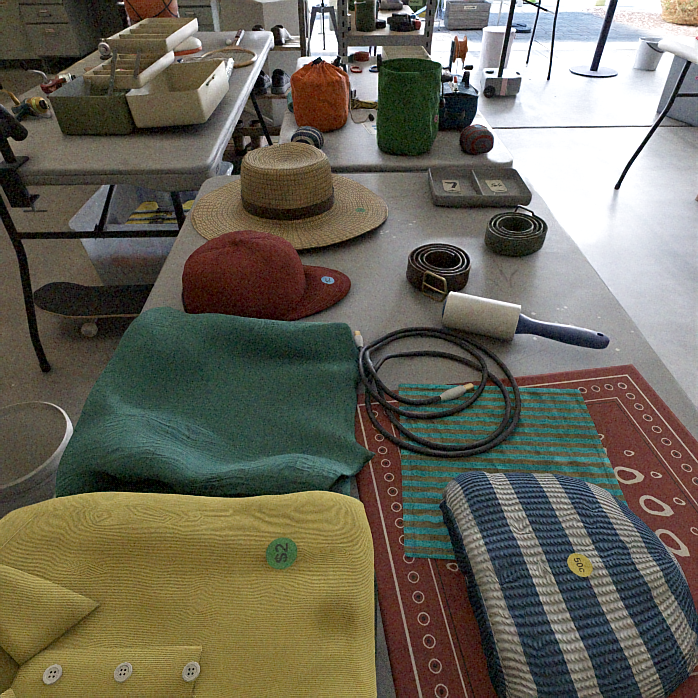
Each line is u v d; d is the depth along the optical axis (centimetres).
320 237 89.6
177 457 47.9
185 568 35.1
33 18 456.8
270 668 30.0
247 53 208.8
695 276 216.2
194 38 219.0
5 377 170.5
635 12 779.2
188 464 47.7
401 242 91.7
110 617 32.9
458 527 45.8
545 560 43.2
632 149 331.2
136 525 37.1
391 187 109.9
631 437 57.5
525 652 37.8
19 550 35.6
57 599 32.9
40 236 141.6
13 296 206.5
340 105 134.0
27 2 448.6
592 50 565.6
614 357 67.9
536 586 41.3
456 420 59.4
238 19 355.3
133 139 133.7
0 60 505.5
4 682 29.5
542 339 70.8
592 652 38.1
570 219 256.4
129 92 132.1
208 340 63.2
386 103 117.5
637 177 296.4
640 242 238.4
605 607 40.8
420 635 41.9
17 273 219.7
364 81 178.5
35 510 38.5
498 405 61.2
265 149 97.1
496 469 54.1
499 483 49.5
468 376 65.2
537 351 68.9
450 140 132.3
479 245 90.7
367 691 29.5
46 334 187.9
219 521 37.6
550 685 36.4
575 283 81.4
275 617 32.2
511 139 346.4
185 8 454.4
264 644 31.0
